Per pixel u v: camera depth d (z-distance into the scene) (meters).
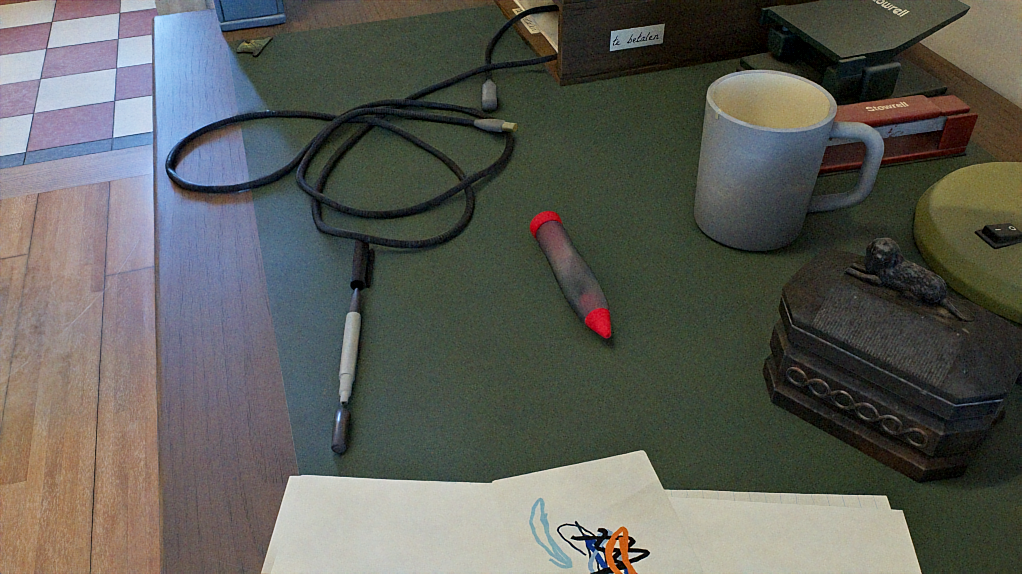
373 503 0.432
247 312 0.542
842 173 0.656
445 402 0.484
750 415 0.476
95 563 1.253
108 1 2.805
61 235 1.851
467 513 0.427
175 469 0.450
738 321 0.533
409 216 0.618
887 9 0.722
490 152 0.682
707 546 0.412
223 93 0.758
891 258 0.420
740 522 0.423
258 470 0.450
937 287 0.413
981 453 0.455
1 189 1.986
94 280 1.737
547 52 0.802
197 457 0.456
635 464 0.450
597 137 0.698
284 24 0.866
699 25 0.768
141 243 1.828
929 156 0.668
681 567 0.404
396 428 0.470
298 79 0.776
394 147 0.688
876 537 0.416
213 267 0.576
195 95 0.756
